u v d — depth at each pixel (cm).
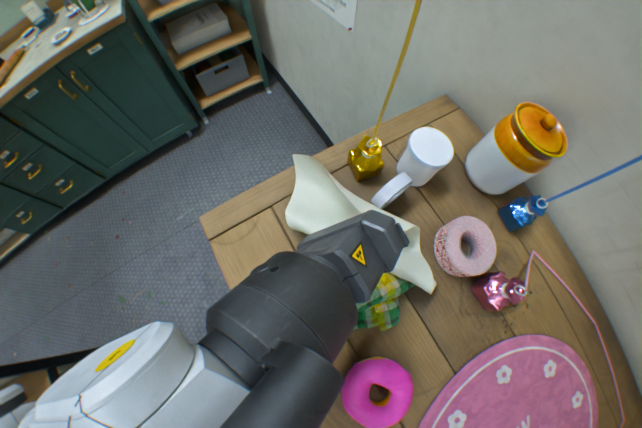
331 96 103.4
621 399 24.5
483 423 26.3
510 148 28.9
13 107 61.1
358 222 19.4
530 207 31.4
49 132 81.0
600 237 29.1
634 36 14.2
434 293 34.0
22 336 99.4
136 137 118.6
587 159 27.1
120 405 5.9
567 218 34.4
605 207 26.8
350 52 71.7
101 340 104.1
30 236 121.4
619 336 28.7
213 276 118.9
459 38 37.3
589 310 31.4
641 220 21.7
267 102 158.3
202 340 11.7
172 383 7.7
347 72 80.5
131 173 140.6
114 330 106.6
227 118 154.0
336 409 28.5
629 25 14.1
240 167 140.7
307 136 147.9
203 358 9.4
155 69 94.1
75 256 120.5
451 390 28.6
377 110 77.5
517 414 26.2
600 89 21.0
